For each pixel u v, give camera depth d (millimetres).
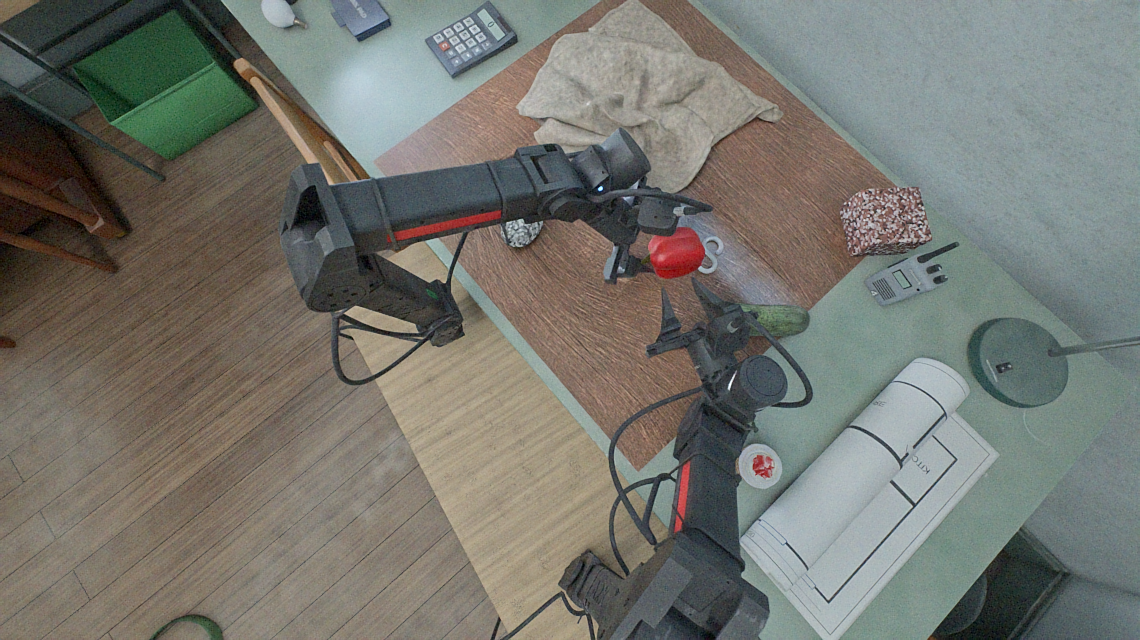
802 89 873
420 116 811
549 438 732
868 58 738
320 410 1431
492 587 680
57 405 1424
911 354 720
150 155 1633
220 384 1446
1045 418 699
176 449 1398
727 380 527
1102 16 509
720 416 553
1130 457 845
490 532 698
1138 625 1027
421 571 1326
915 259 643
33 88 1538
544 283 736
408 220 375
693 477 430
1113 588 1120
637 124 766
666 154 789
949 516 664
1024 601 1228
